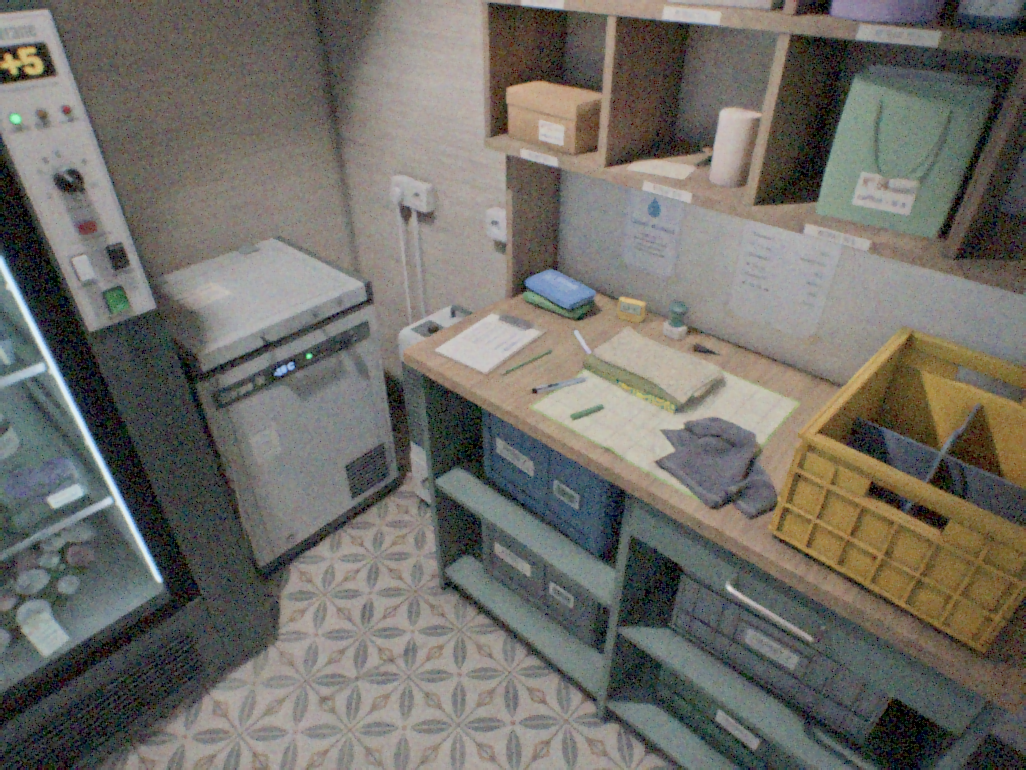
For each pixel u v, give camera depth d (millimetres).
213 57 1919
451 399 1707
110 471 1349
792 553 1049
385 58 1977
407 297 2363
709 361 1488
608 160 1276
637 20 1171
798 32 945
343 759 1668
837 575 1014
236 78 1990
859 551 970
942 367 1150
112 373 1269
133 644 1564
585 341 1560
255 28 1973
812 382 1420
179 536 1533
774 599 1095
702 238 1482
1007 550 816
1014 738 1539
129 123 1828
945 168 947
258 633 1862
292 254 2085
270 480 1960
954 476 1024
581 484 1492
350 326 1951
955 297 1188
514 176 1548
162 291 1893
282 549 2112
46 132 1040
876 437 1088
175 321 1753
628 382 1382
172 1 1788
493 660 1883
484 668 1863
